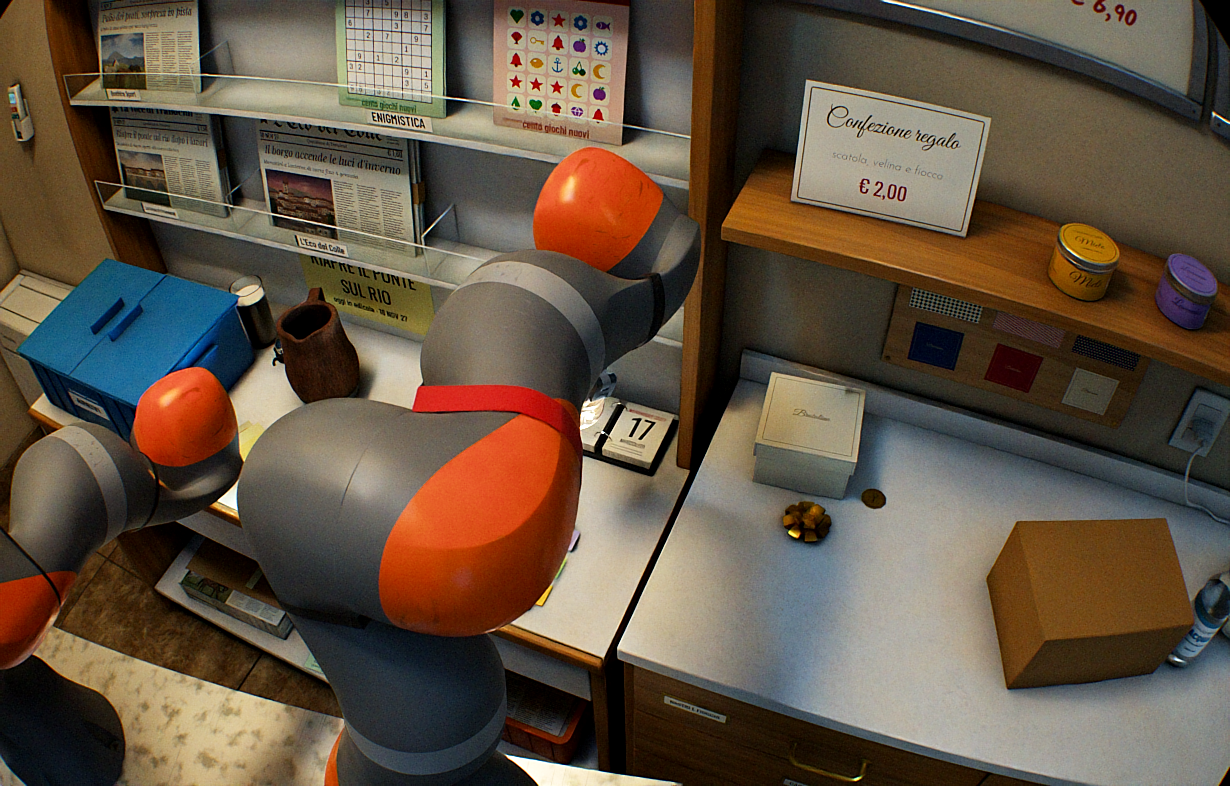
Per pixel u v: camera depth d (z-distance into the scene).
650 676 1.088
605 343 0.704
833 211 0.991
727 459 1.263
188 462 0.966
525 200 1.291
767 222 0.977
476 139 1.125
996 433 1.237
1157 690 0.955
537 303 0.646
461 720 0.620
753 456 1.265
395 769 0.637
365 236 1.397
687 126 1.097
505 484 0.514
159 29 1.271
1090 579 0.942
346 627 0.577
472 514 0.497
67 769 1.071
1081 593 0.930
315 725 1.249
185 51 1.275
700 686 1.048
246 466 0.538
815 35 0.961
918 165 0.926
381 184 1.323
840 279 1.193
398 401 1.529
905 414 1.287
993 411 1.234
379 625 0.593
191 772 1.181
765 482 1.225
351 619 0.544
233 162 1.486
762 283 1.253
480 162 1.273
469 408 0.559
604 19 1.011
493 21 1.092
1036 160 0.946
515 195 1.292
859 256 0.931
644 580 1.295
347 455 0.509
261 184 1.498
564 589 1.260
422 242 1.300
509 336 0.614
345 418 0.533
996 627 1.047
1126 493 1.186
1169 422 1.099
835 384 1.236
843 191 0.975
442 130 1.148
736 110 1.056
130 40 1.308
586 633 1.210
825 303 1.232
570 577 1.274
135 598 2.140
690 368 1.247
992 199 1.010
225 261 1.708
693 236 0.809
